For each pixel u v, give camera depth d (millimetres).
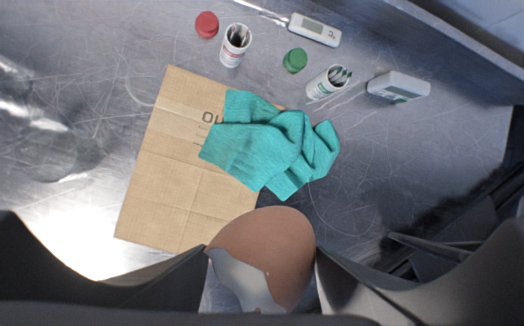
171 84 443
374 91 508
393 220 537
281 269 115
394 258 539
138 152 438
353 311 90
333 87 423
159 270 90
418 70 546
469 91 575
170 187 445
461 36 473
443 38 478
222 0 463
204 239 457
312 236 136
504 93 574
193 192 452
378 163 529
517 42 521
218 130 453
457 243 161
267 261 114
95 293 53
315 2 494
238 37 430
